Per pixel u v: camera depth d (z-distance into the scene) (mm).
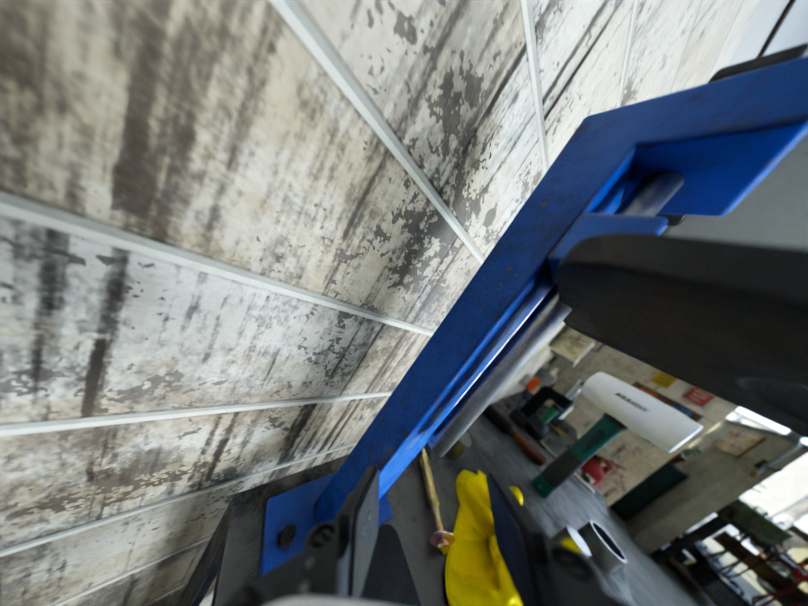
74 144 71
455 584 217
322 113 101
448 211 181
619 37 182
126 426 129
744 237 1124
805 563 1457
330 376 213
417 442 167
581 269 68
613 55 190
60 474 123
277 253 124
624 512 2129
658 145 89
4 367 89
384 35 99
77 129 70
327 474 252
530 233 119
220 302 121
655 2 183
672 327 69
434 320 268
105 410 118
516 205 232
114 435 128
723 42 297
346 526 68
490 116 153
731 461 1697
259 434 200
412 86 116
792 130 66
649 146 91
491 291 127
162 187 86
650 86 252
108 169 77
